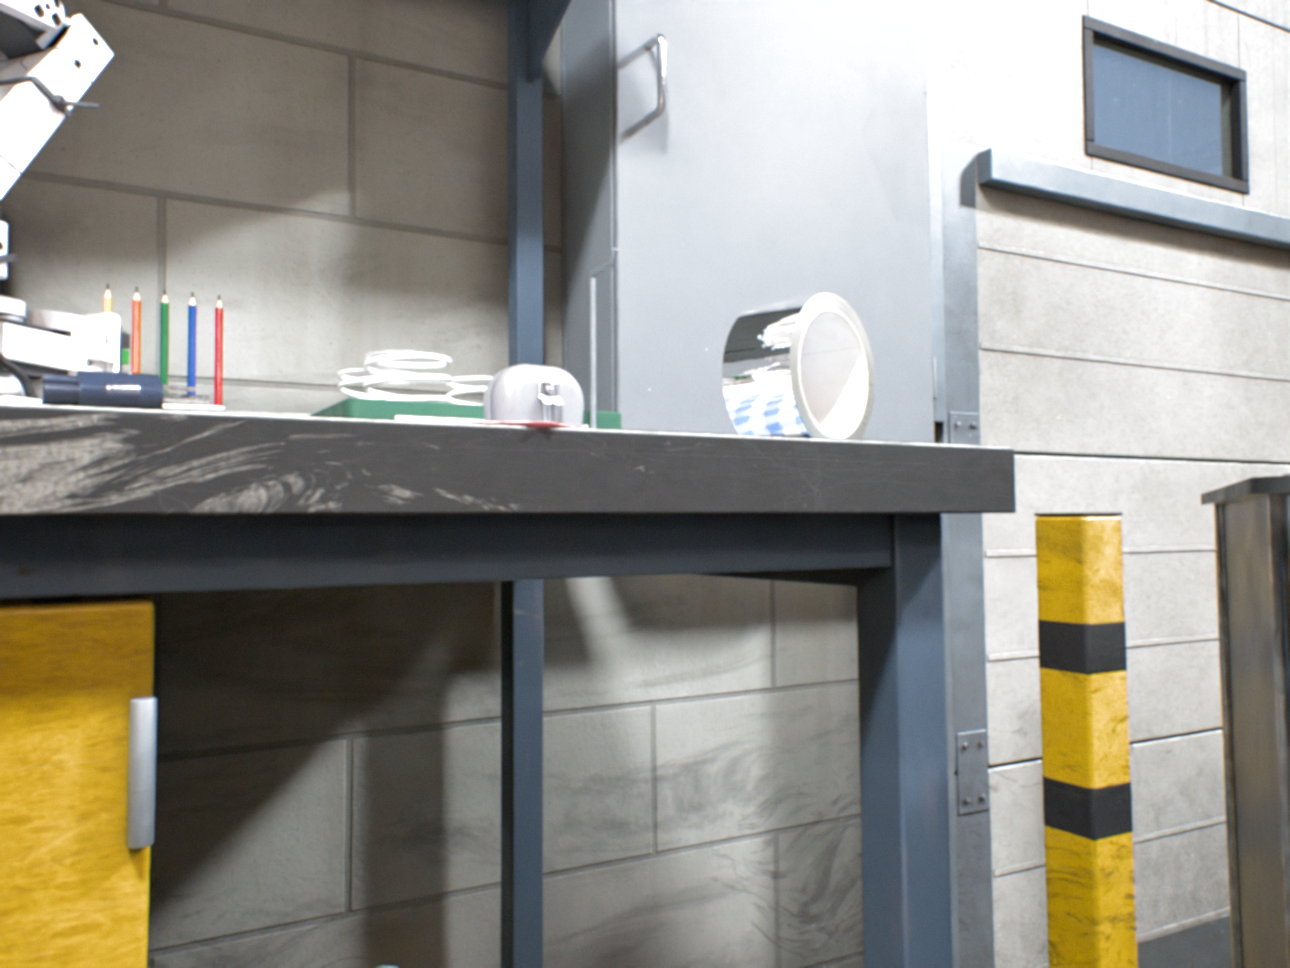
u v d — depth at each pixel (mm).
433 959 1223
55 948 410
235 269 1149
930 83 1510
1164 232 1788
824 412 777
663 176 1244
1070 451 1643
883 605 644
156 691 1091
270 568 457
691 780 1409
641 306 1221
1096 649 1263
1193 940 1731
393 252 1238
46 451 385
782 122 1338
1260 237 1879
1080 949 1261
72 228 1073
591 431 498
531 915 1191
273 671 1149
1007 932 1525
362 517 478
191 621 1110
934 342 1491
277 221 1173
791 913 1481
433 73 1273
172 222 1119
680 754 1402
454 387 1113
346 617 1191
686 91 1266
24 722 408
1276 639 563
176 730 1099
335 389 1196
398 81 1251
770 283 1317
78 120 1080
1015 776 1548
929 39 1513
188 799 1101
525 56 1259
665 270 1240
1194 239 1829
